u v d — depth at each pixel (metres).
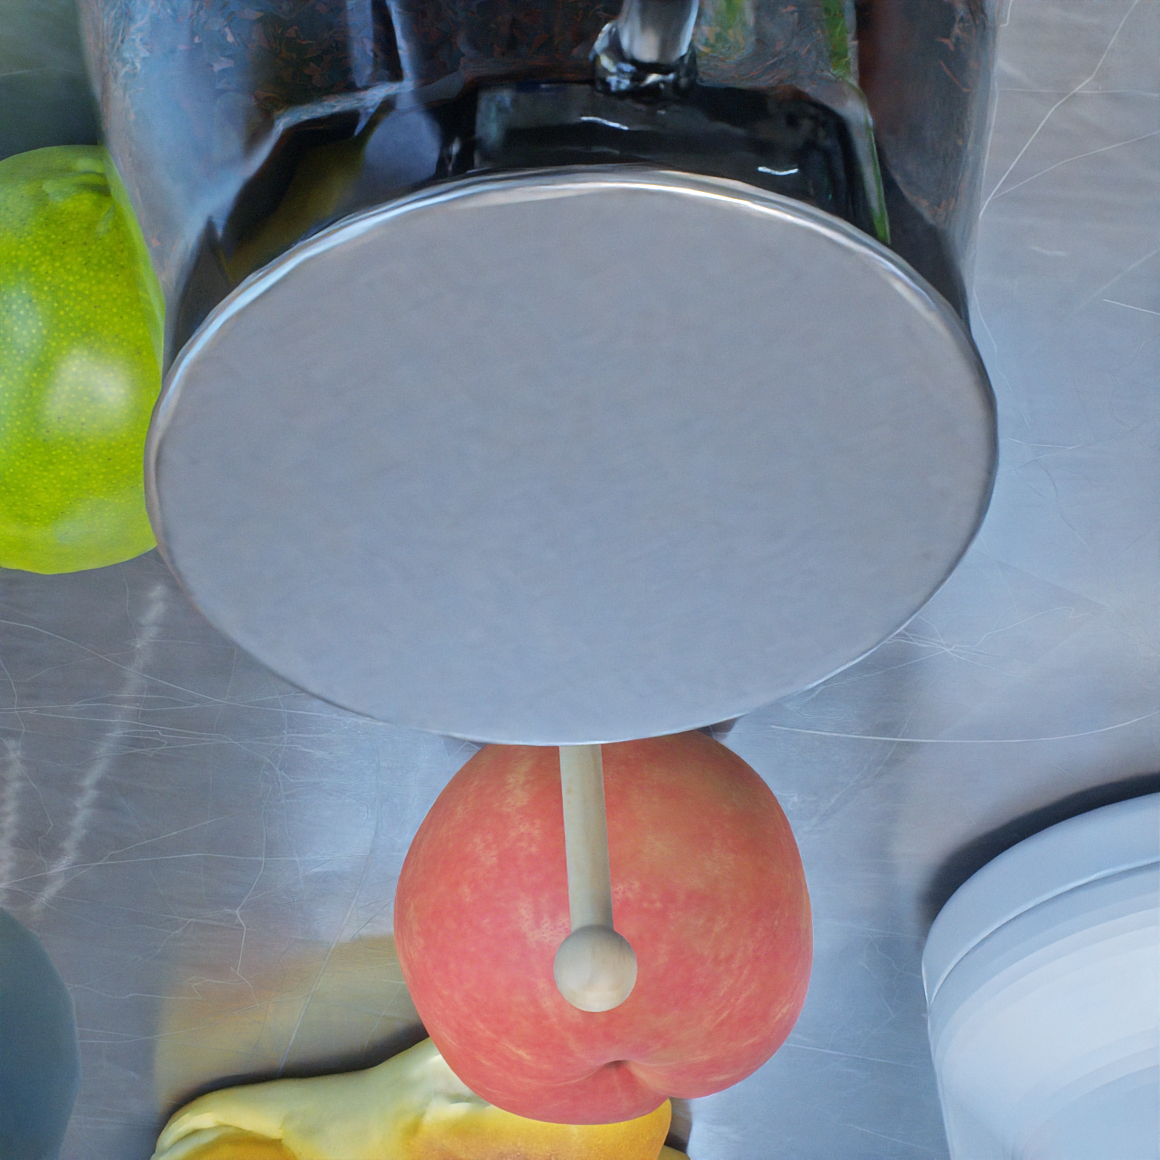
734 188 0.176
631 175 0.174
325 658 0.220
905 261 0.184
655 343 0.188
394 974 0.527
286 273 0.179
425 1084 0.535
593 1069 0.411
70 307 0.287
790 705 0.448
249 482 0.199
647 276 0.182
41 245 0.288
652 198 0.175
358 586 0.212
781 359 0.190
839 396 0.194
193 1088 0.569
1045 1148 0.470
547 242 0.178
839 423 0.197
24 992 0.087
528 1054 0.405
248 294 0.181
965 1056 0.488
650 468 0.201
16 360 0.288
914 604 0.219
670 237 0.178
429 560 0.209
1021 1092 0.476
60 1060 0.087
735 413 0.195
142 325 0.291
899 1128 0.614
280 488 0.200
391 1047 0.557
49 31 0.307
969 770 0.471
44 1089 0.086
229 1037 0.548
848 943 0.528
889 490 0.205
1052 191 0.342
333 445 0.196
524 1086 0.413
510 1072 0.410
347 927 0.508
